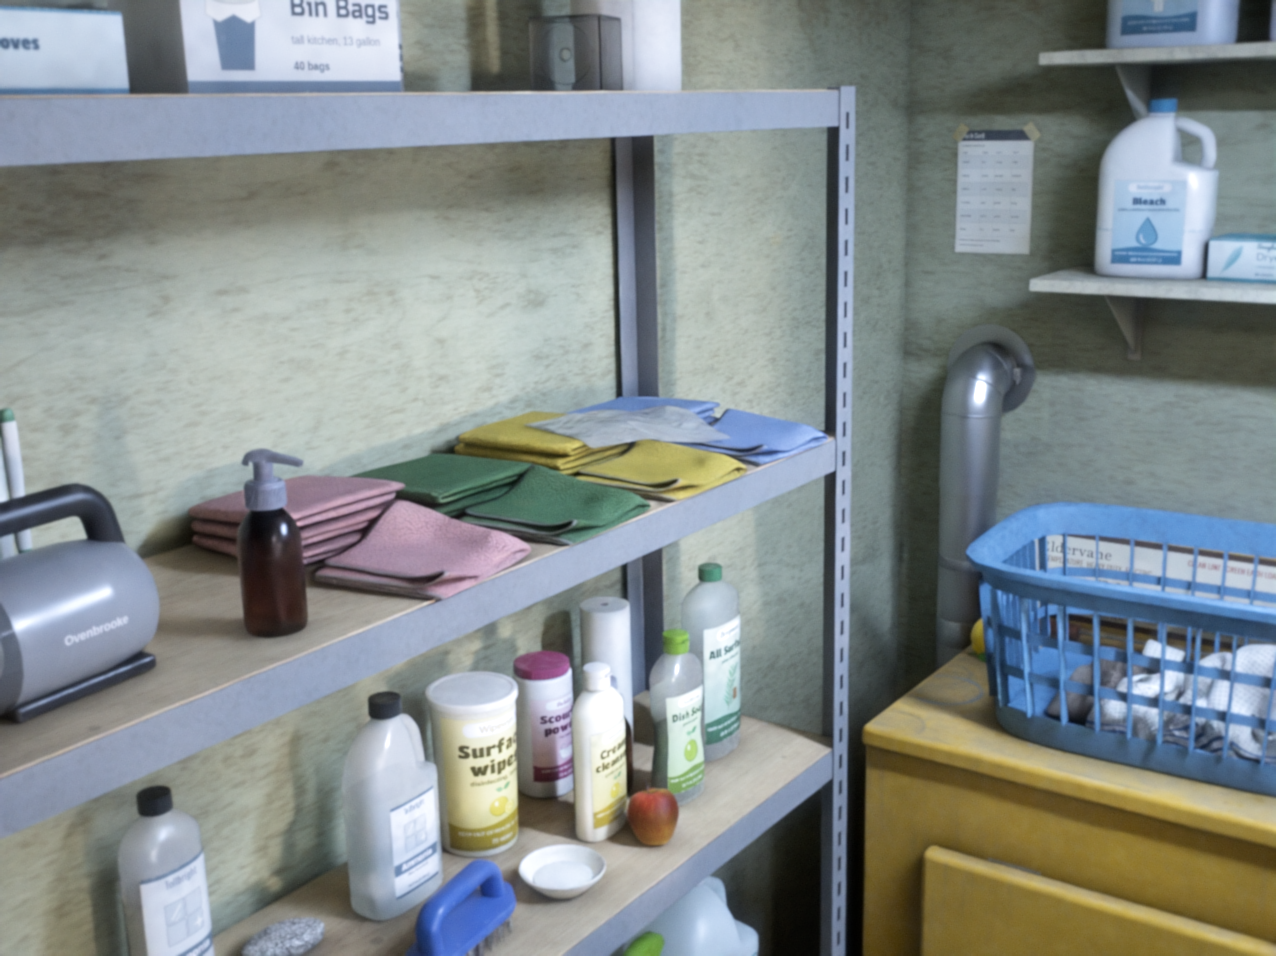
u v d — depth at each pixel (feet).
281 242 4.924
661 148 6.661
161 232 4.531
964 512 8.544
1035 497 8.730
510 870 5.366
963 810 6.551
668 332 6.891
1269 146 7.564
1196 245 7.378
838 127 5.799
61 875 4.521
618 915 5.073
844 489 6.076
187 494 4.734
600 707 5.453
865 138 8.278
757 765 6.172
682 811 5.784
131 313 4.479
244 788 5.087
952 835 6.613
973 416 8.386
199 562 4.503
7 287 4.136
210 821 4.980
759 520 7.822
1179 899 6.037
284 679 3.668
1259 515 7.988
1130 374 8.239
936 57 8.511
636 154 6.393
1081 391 8.426
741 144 7.213
